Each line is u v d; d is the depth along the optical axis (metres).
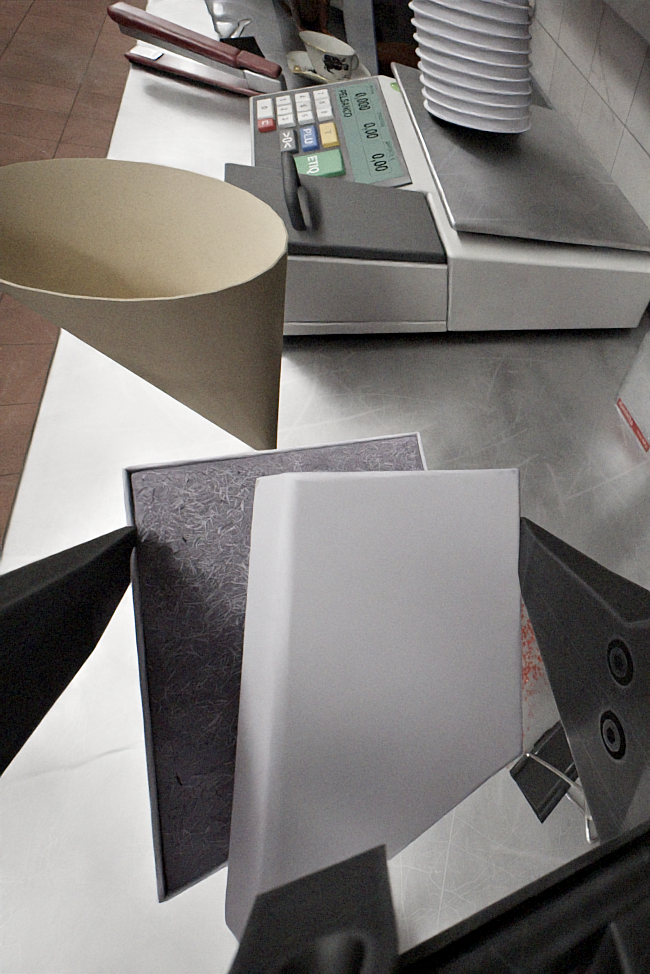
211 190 0.188
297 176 0.320
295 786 0.070
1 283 0.129
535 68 0.800
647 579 0.350
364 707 0.081
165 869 0.069
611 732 0.079
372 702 0.082
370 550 0.085
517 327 0.449
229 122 0.483
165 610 0.078
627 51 0.559
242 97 0.521
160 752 0.073
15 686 0.057
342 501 0.081
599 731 0.083
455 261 0.354
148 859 0.180
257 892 0.066
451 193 0.365
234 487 0.089
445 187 0.367
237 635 0.083
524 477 0.361
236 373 0.196
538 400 0.419
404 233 0.341
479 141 0.445
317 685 0.075
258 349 0.195
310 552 0.076
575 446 0.403
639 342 0.544
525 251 0.394
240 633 0.083
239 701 0.080
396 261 0.335
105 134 1.497
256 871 0.067
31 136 1.372
